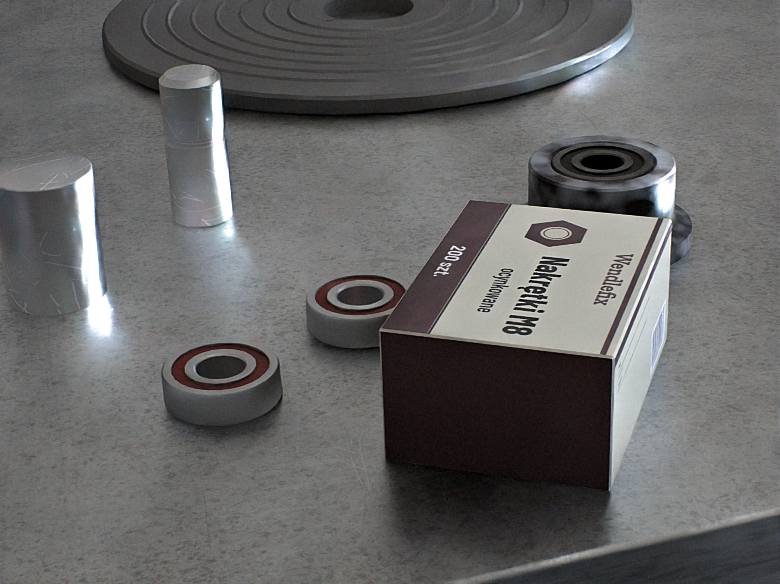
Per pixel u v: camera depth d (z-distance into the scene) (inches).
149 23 42.47
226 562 22.05
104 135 36.63
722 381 25.92
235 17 42.67
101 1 46.13
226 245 31.15
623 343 22.86
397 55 39.42
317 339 27.65
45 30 43.87
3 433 25.25
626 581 22.33
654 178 29.29
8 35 43.60
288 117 37.24
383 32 41.08
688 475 23.55
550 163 30.22
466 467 23.79
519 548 22.11
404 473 23.87
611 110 36.93
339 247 30.90
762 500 22.92
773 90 37.76
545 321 23.25
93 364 27.13
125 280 29.94
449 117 36.88
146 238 31.57
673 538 22.30
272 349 27.39
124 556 22.25
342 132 36.27
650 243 25.45
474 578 21.57
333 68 38.72
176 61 39.61
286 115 37.36
